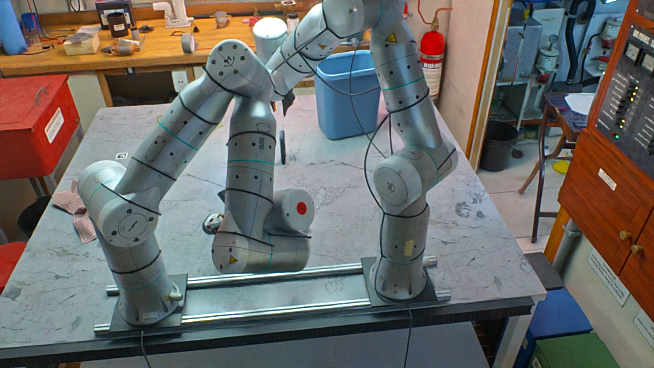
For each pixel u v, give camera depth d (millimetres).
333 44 1145
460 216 1635
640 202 1452
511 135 3188
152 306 1249
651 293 1435
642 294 1475
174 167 1028
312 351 1864
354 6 999
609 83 1568
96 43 2540
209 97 1008
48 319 1303
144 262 1169
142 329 1249
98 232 1118
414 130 1129
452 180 1796
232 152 1045
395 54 1069
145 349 1261
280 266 1076
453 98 3232
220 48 997
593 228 1686
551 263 2187
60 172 2803
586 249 1940
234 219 1019
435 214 1644
